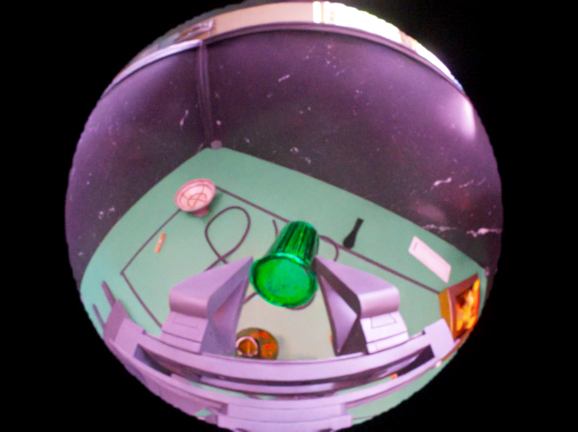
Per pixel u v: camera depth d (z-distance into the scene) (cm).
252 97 60.3
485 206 32.8
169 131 63.1
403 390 20.7
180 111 62.6
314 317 40.1
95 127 26.4
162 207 60.7
